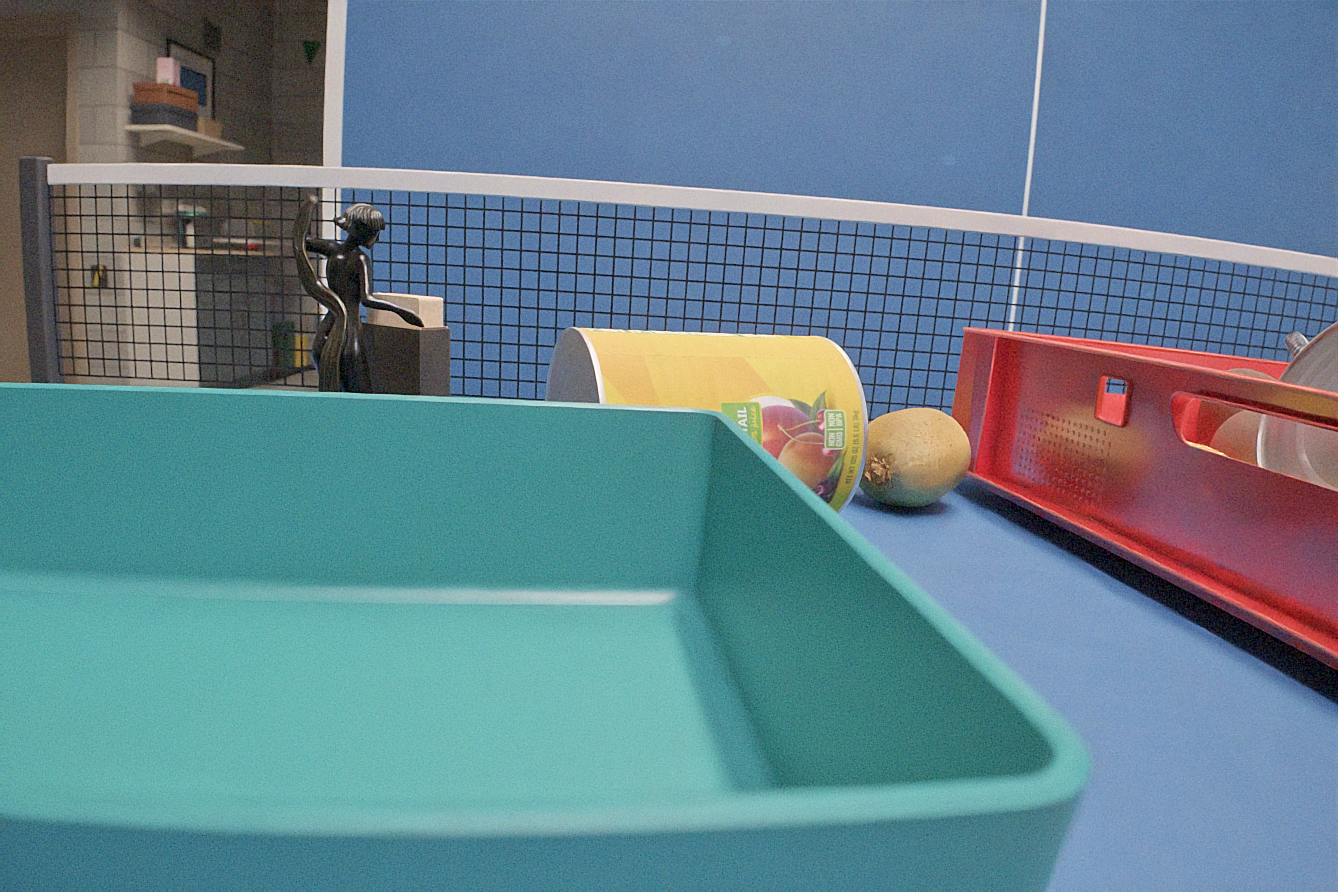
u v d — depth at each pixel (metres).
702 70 0.805
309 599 0.210
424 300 0.343
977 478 0.369
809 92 0.813
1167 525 0.268
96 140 3.840
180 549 0.207
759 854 0.056
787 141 0.822
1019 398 0.354
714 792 0.144
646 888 0.055
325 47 5.489
